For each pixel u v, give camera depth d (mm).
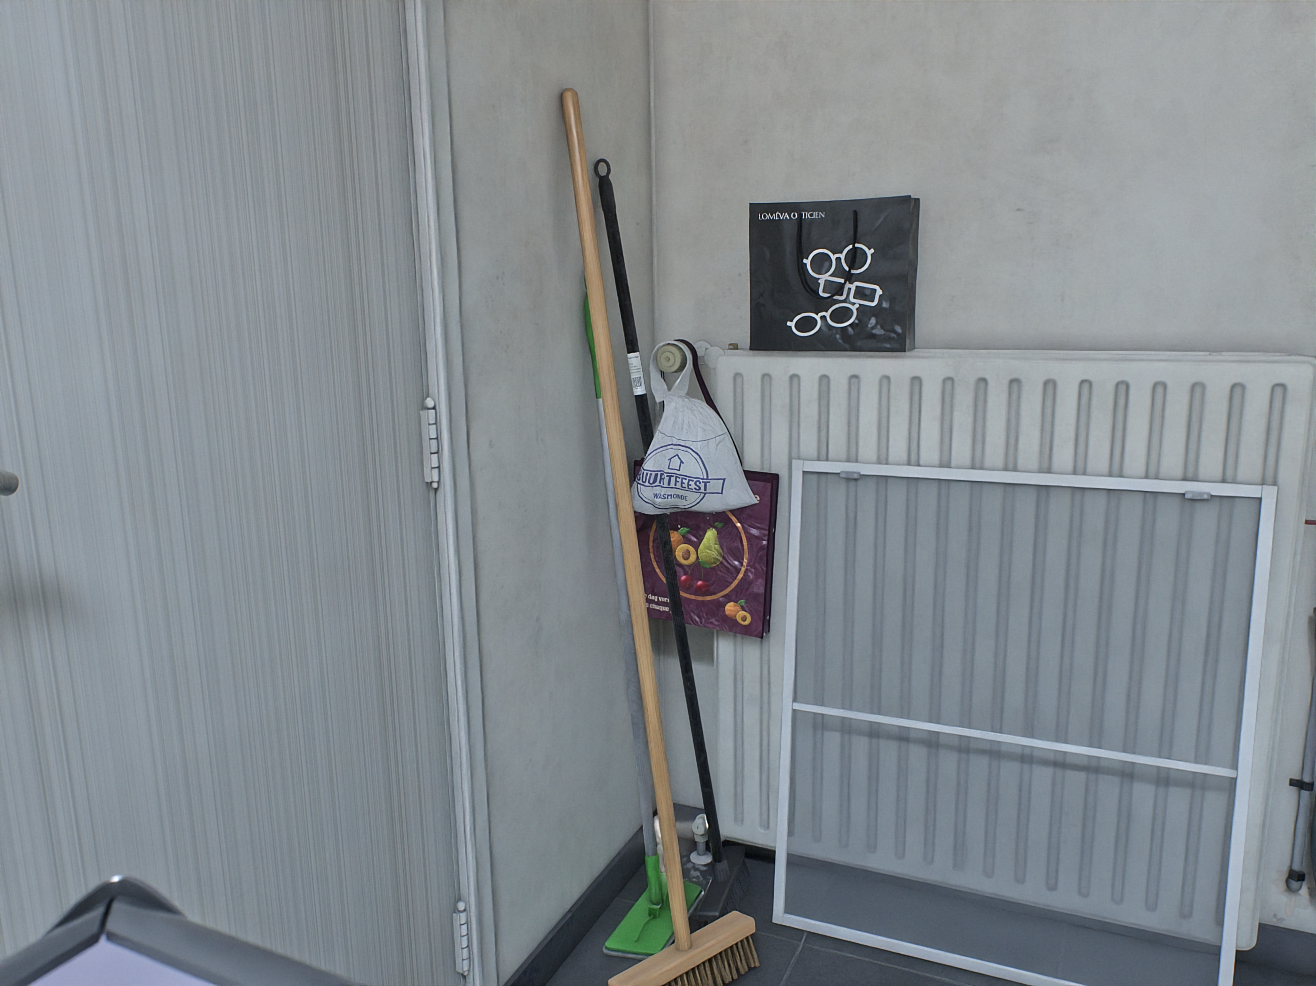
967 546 1799
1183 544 1661
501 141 1545
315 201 1188
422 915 1487
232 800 1122
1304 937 1812
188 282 1024
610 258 1900
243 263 1091
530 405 1674
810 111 1894
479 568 1569
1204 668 1663
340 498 1261
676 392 1928
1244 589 1630
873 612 1877
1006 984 1814
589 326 1807
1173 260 1702
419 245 1382
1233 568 1634
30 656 889
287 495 1174
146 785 1013
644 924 1955
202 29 1021
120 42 936
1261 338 1672
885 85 1832
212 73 1036
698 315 2062
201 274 1039
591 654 1939
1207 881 1685
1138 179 1700
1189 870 1695
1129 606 1701
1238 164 1639
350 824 1318
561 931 1877
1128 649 1707
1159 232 1702
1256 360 1588
